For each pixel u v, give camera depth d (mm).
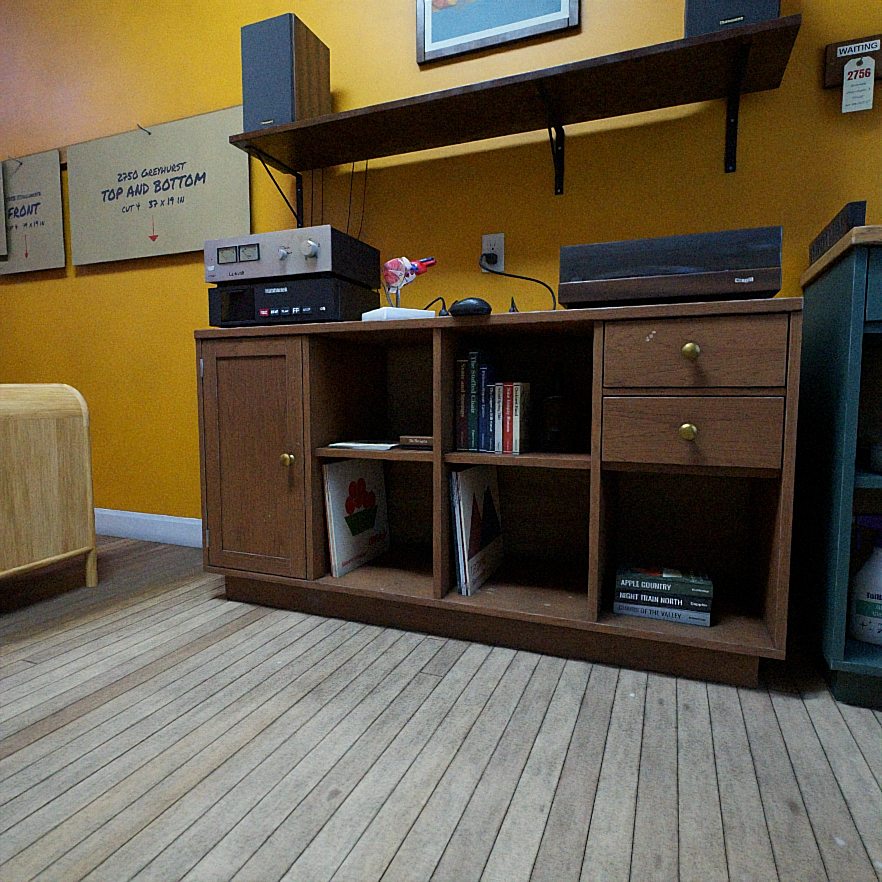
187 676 1247
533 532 1759
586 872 737
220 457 1639
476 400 1419
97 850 772
